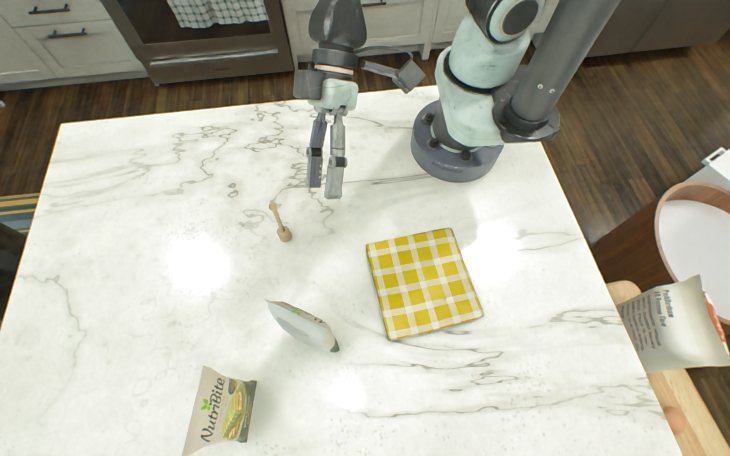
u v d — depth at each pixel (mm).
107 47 1824
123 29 1695
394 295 577
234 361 540
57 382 527
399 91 786
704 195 1348
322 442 494
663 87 2061
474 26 497
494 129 503
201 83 2064
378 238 630
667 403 759
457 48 520
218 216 649
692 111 1981
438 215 651
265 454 488
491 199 666
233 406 416
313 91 354
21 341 552
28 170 1795
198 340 553
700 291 629
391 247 610
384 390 523
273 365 538
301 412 510
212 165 698
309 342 448
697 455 718
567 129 1922
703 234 1321
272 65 1989
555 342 554
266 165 698
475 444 494
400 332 549
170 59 1860
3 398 517
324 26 333
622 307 752
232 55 1875
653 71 2118
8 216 1676
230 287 591
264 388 524
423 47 2093
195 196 667
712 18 1927
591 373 534
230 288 590
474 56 496
